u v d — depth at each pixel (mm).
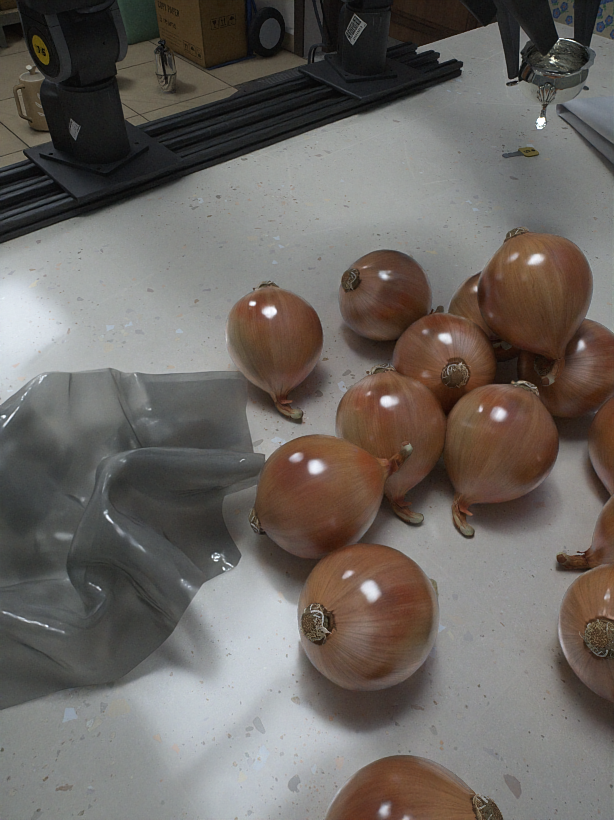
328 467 374
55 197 679
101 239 664
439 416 425
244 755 341
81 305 591
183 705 357
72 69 626
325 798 328
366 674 318
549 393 470
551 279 412
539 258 416
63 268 628
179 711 355
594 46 1083
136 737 345
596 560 406
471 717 356
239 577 410
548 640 387
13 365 536
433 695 364
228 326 488
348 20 855
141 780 332
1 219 651
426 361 451
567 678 372
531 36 476
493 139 839
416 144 824
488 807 268
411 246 667
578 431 500
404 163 789
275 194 732
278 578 410
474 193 744
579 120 848
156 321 578
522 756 343
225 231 679
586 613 336
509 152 815
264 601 399
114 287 610
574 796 331
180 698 359
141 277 621
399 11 2639
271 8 2782
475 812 266
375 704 360
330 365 544
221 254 650
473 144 828
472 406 419
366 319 518
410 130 851
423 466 422
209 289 611
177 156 734
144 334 565
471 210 718
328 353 554
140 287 611
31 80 2242
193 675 368
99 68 650
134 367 537
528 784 334
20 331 565
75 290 605
